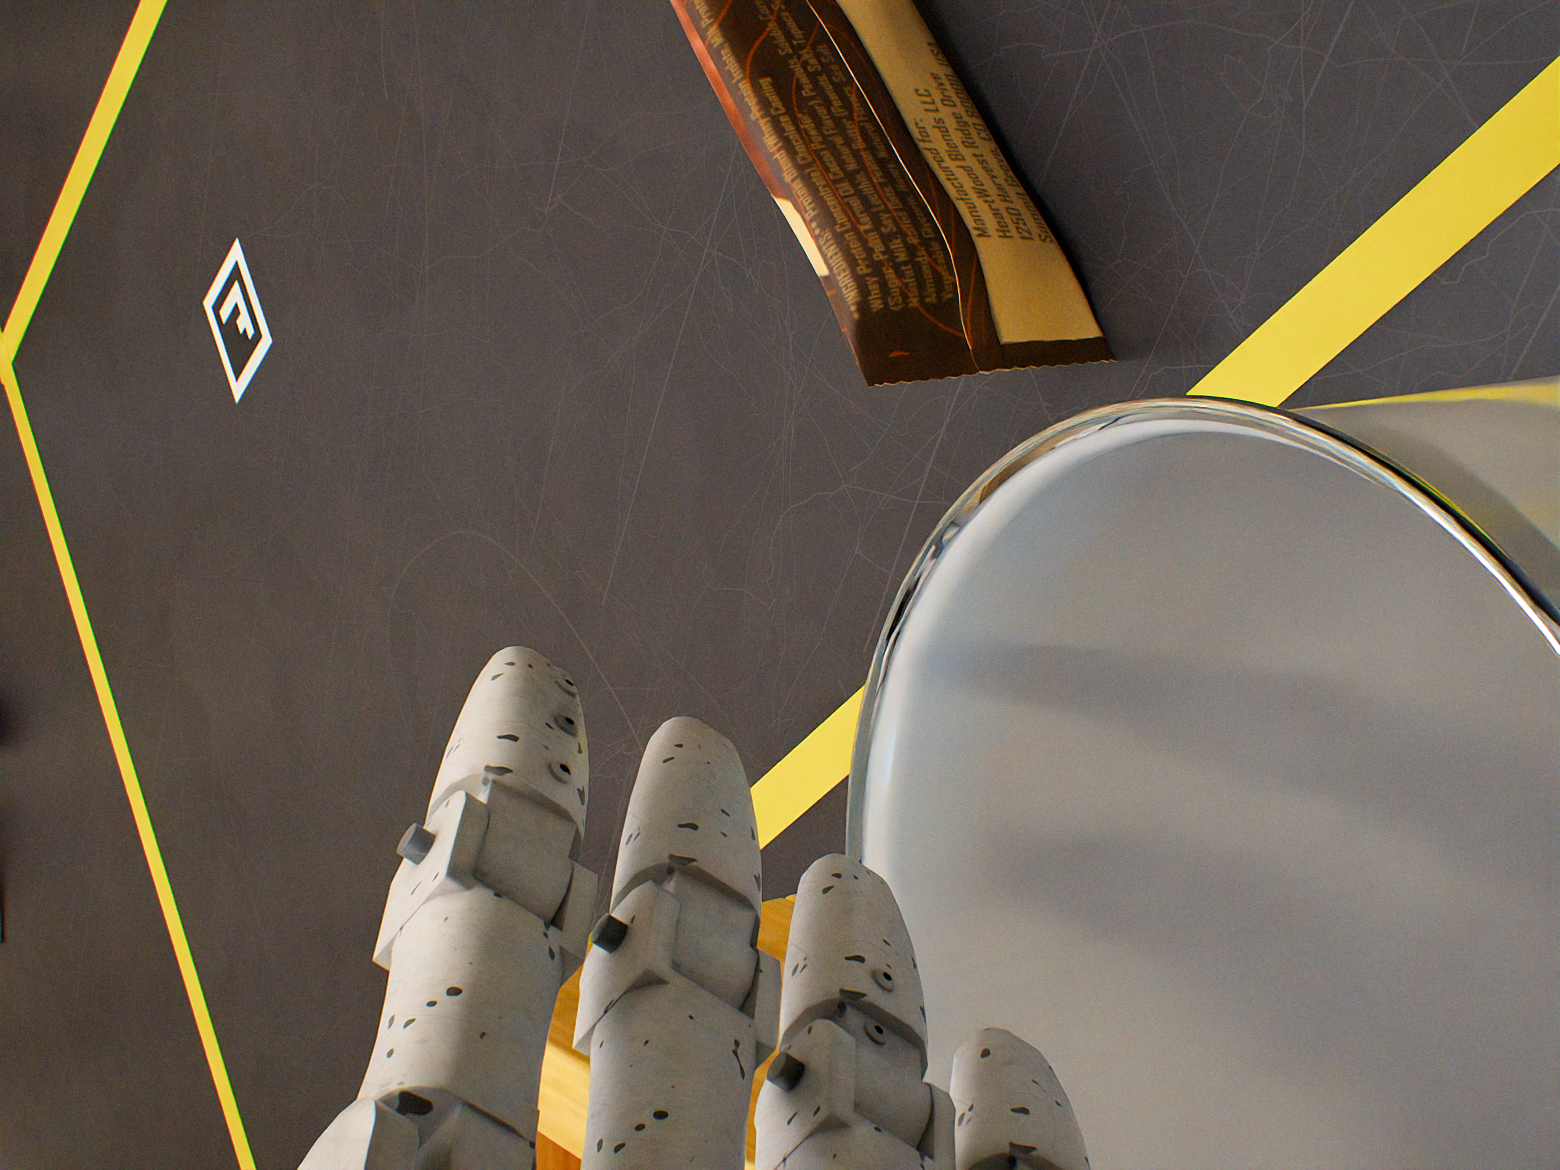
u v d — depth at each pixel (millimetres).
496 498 736
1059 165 521
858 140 505
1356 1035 369
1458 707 389
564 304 691
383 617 808
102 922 1065
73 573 1038
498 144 709
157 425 943
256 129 839
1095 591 330
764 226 609
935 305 494
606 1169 205
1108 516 316
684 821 246
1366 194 456
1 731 1144
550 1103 428
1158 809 356
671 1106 211
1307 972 369
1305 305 471
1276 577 351
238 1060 959
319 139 801
